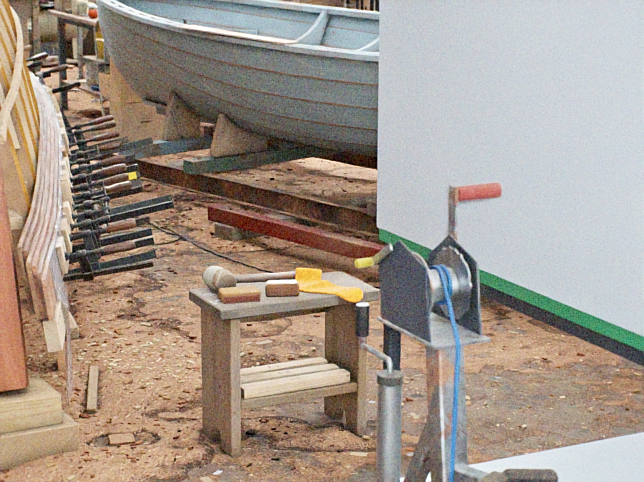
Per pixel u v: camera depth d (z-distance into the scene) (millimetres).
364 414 4604
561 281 2856
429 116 3241
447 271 2554
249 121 7682
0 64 4195
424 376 5176
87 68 10947
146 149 8308
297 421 4730
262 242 7090
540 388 5055
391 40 3359
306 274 4588
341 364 4659
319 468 4344
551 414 4803
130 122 9936
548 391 5025
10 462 4325
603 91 2682
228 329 4349
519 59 2911
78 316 5831
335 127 7070
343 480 4256
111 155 8488
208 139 8585
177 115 8441
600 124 2699
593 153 2726
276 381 4486
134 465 4326
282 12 8940
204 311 4507
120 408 4816
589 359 5373
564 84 2786
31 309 4439
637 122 2604
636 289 2652
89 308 5980
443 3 3144
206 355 4528
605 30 2660
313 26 8699
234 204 7962
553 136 2834
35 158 5772
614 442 3920
